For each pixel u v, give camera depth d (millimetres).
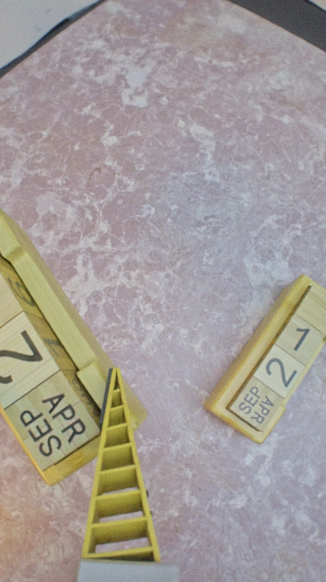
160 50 465
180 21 484
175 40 472
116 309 367
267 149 421
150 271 378
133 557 96
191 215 395
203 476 324
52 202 398
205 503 317
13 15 411
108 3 496
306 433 334
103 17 486
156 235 388
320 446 331
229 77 453
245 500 317
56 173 409
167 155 416
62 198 400
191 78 451
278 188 406
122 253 383
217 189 405
